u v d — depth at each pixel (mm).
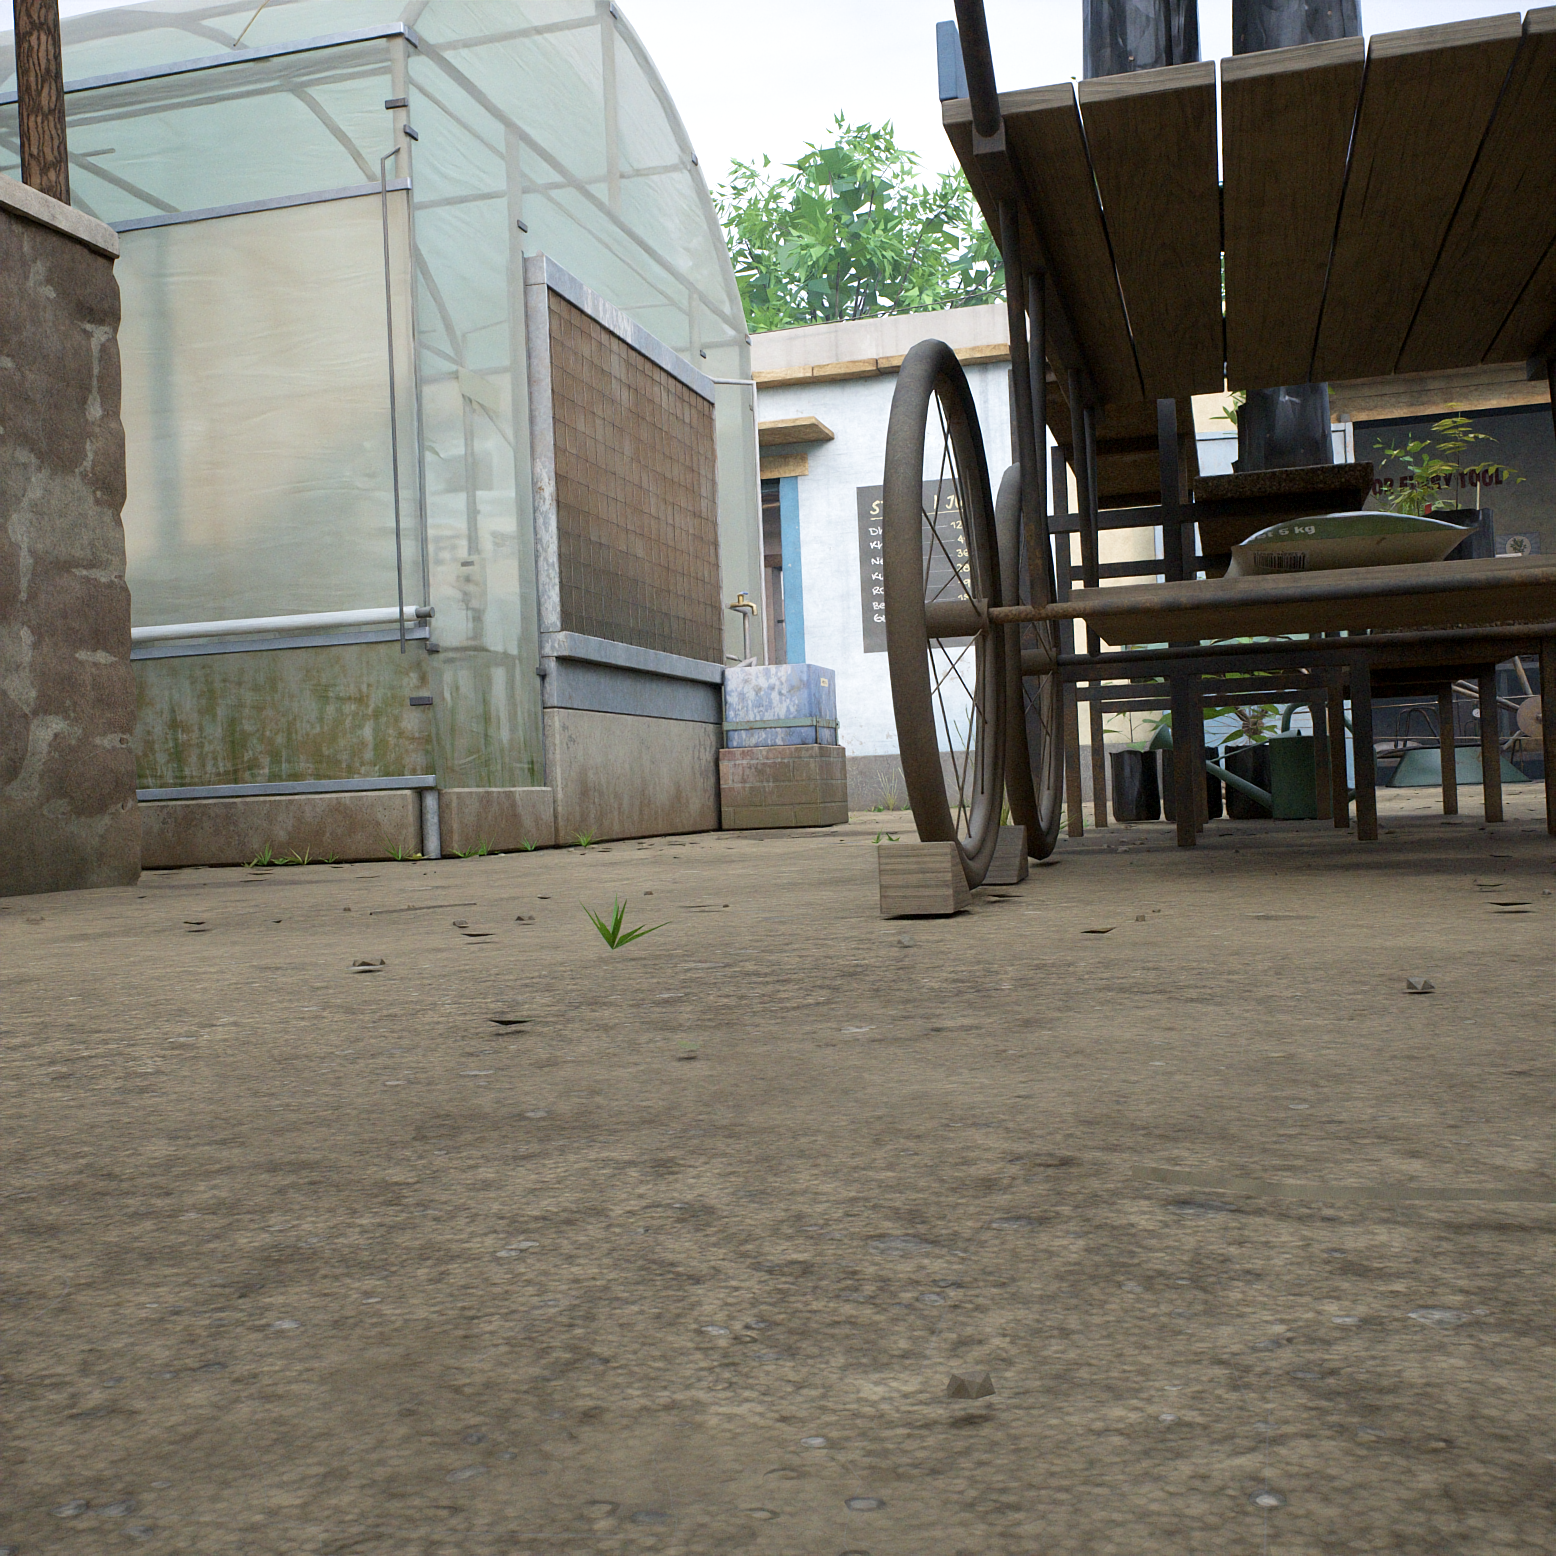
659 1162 545
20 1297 419
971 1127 578
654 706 5571
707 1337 368
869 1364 350
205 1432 322
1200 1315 374
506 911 1943
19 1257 457
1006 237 1677
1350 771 9107
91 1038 935
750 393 7013
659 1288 404
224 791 4218
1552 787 2654
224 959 1425
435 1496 289
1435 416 9153
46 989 1235
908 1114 607
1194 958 1076
